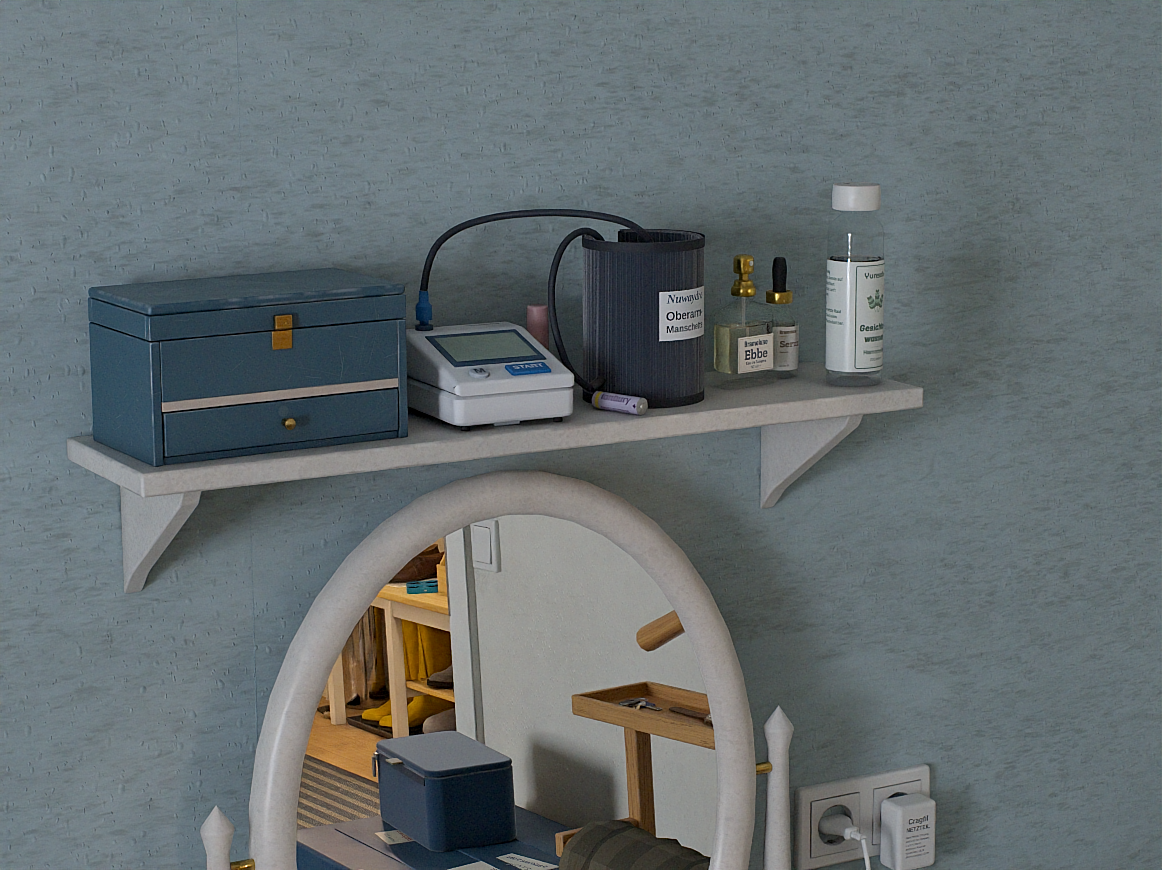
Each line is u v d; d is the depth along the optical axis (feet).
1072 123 8.235
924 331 8.080
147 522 6.708
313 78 6.952
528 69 7.262
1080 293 8.362
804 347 7.869
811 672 8.079
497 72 7.216
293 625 7.183
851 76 7.795
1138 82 8.340
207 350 6.416
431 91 7.127
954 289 8.111
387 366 6.682
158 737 7.039
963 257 8.108
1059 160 8.233
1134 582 8.676
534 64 7.268
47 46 6.583
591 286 7.145
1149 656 8.763
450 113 7.166
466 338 7.029
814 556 8.013
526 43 7.245
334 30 6.959
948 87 7.976
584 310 7.203
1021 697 8.514
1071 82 8.207
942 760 8.394
